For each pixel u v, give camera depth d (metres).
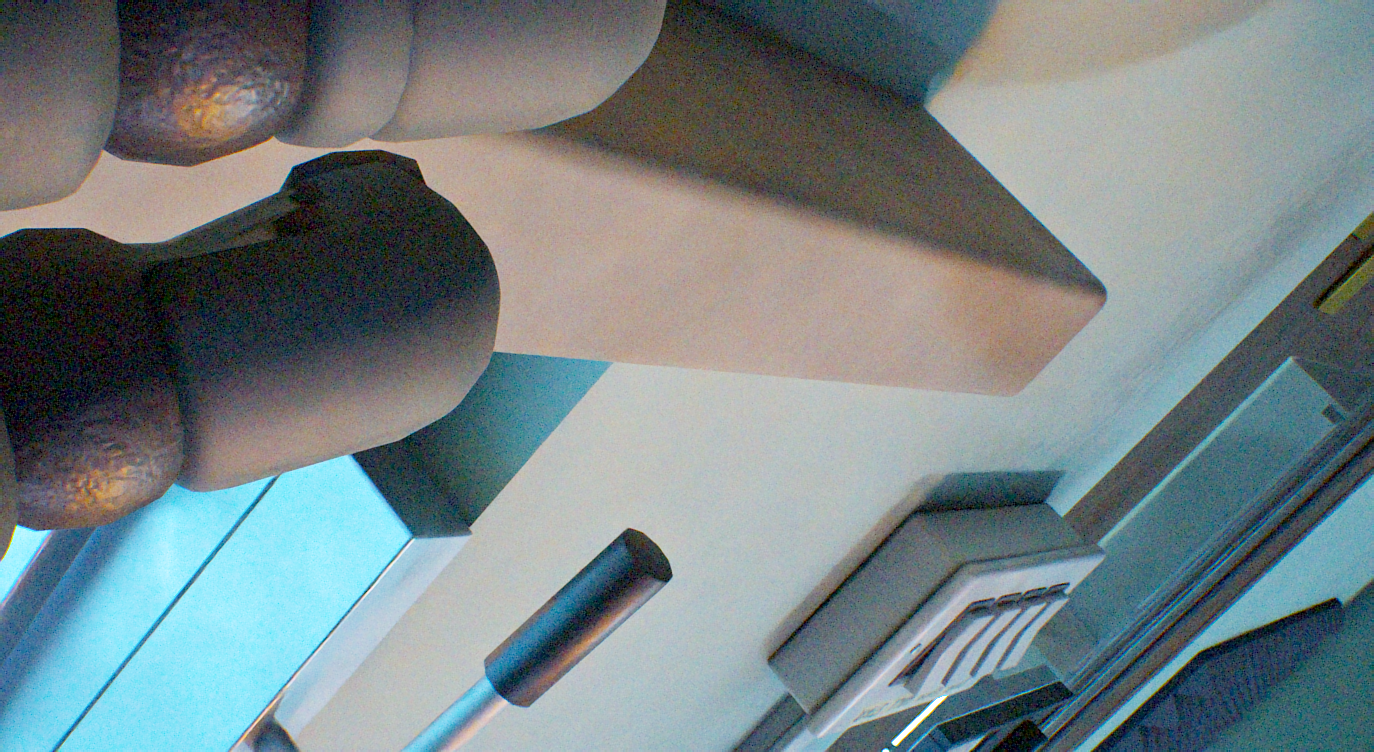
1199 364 0.838
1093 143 0.518
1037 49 0.441
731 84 0.289
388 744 0.511
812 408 0.532
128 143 0.075
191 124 0.074
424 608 0.454
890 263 0.297
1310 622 2.488
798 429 0.538
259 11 0.072
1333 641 3.099
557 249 0.220
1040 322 0.379
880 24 0.378
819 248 0.273
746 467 0.533
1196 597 1.650
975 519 0.742
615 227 0.226
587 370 0.421
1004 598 0.738
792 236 0.263
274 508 0.426
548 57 0.080
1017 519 0.785
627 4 0.081
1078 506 0.904
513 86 0.080
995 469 0.734
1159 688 1.951
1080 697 1.696
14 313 0.081
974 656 0.755
